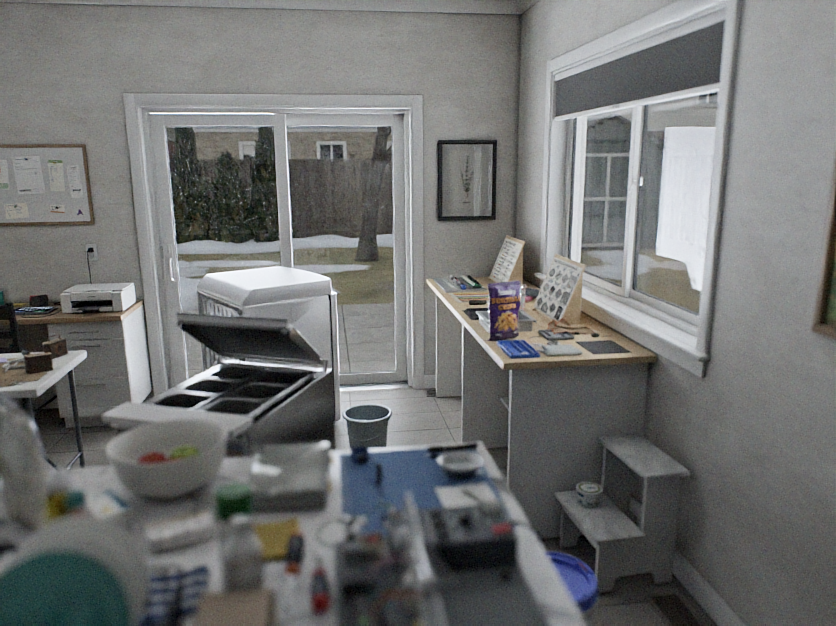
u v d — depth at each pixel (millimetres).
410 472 1637
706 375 2473
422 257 4817
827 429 1878
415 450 1763
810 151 1901
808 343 1939
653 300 3151
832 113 1814
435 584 933
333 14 4387
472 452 1748
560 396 2873
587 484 2842
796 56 1942
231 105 4425
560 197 4144
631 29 2925
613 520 2689
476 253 4883
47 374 3033
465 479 1599
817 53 1860
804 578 1994
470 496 1512
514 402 2849
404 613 1096
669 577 2686
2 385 2875
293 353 2526
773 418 2106
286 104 4460
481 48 4566
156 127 4461
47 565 925
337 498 1516
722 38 2332
